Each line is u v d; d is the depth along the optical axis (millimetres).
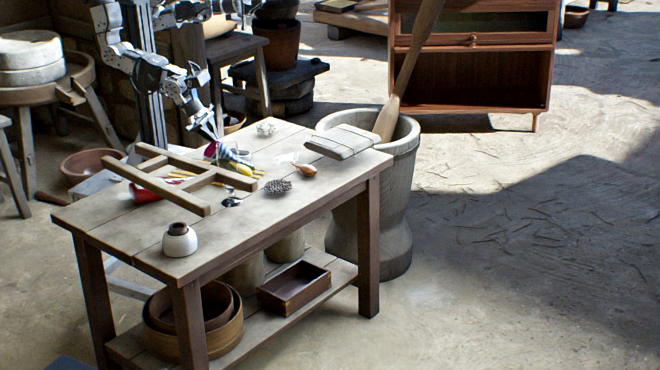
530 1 3897
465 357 2641
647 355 2626
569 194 3621
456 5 3916
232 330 2431
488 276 3055
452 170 3866
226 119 4258
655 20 6007
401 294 2965
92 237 2200
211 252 2107
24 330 2830
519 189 3676
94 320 2470
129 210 2323
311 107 4553
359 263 2762
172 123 3965
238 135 2781
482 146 4100
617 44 5521
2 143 3380
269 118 2910
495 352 2659
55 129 4319
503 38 3982
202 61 3757
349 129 2621
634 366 2580
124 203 2361
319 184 2437
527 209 3509
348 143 2525
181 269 2039
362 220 2677
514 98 4283
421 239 3307
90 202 2372
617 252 3183
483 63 4392
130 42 2591
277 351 2692
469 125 4344
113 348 2473
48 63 3716
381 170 2575
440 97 4324
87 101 3883
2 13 4091
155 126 2711
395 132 3032
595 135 4185
